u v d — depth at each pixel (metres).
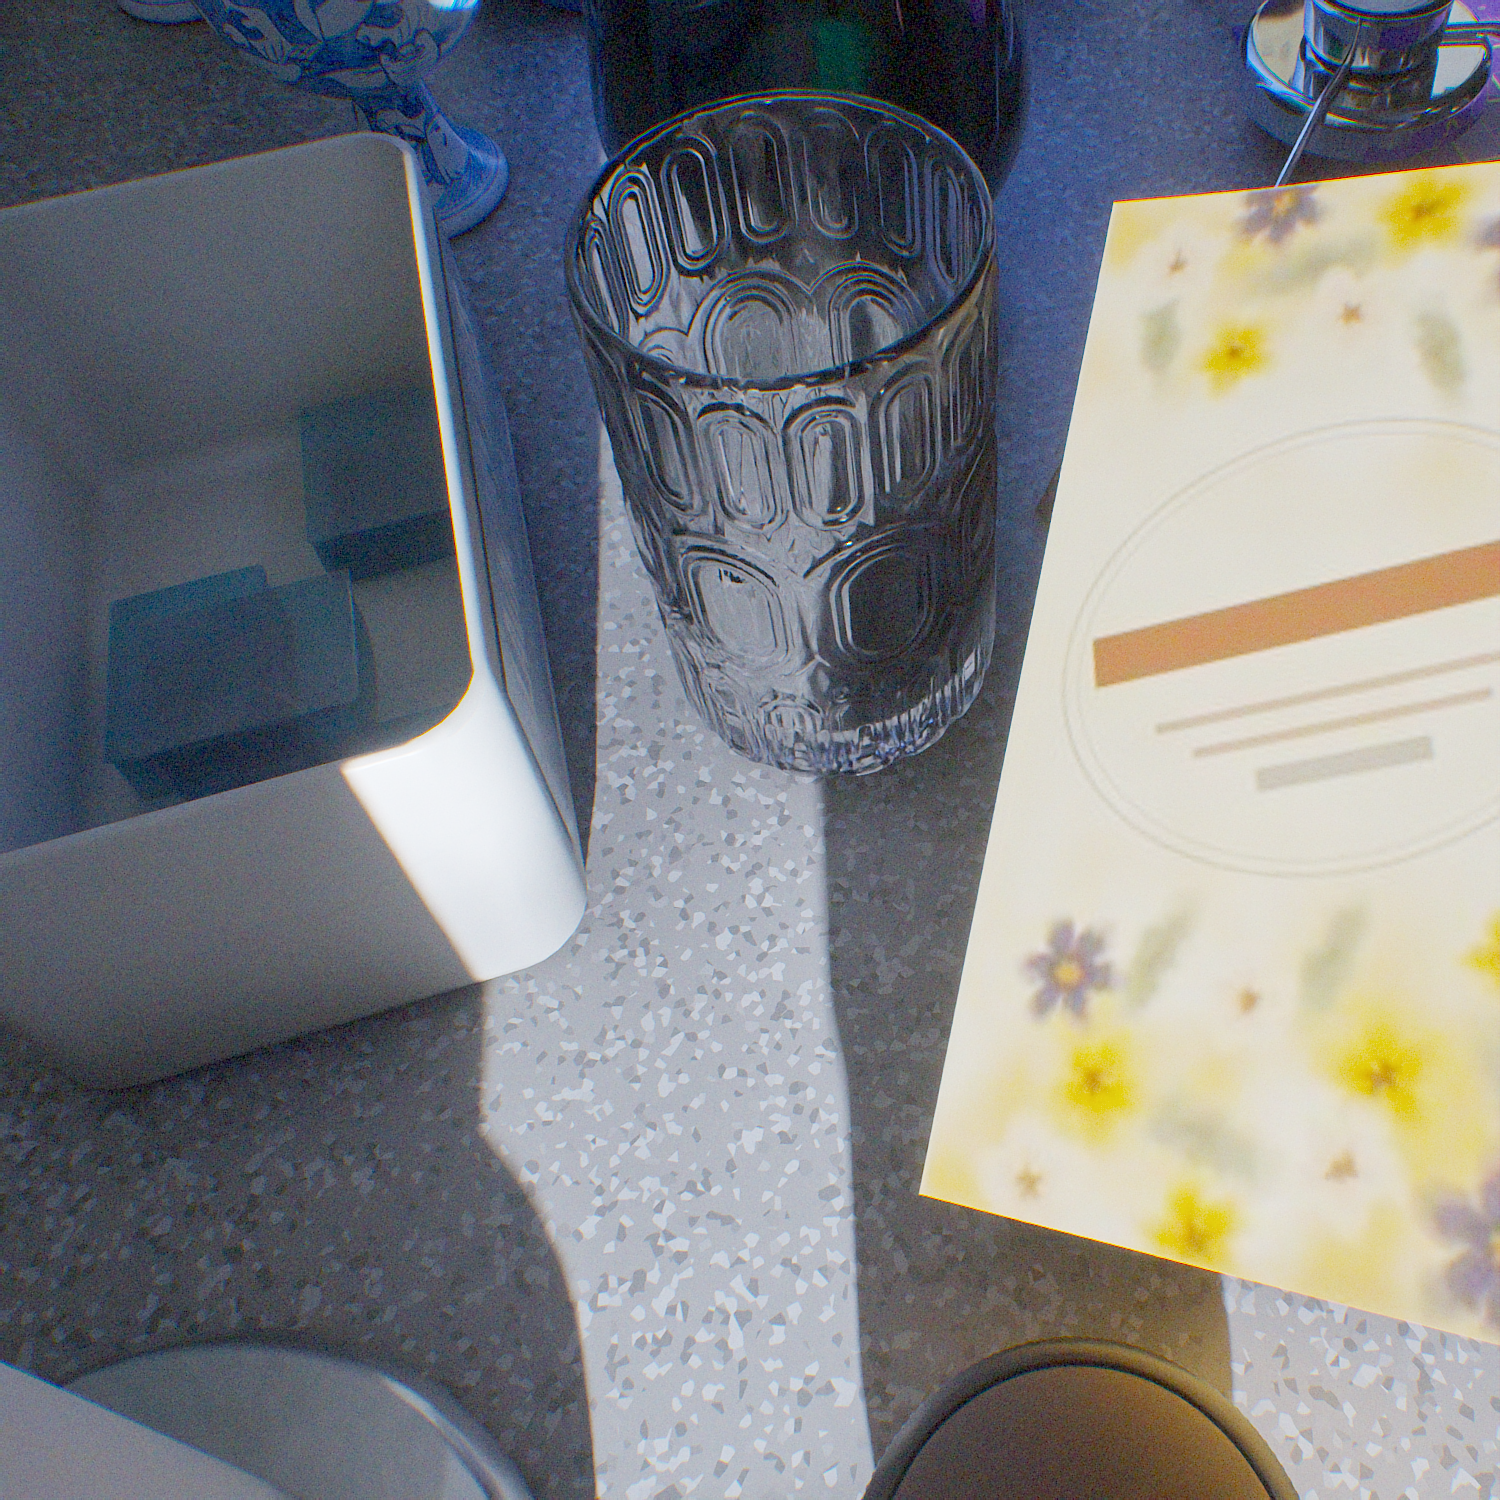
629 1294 0.260
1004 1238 0.263
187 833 0.229
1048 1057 0.227
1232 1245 0.208
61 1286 0.263
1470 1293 0.193
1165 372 0.254
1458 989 0.205
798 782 0.317
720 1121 0.276
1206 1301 0.256
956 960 0.293
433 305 0.289
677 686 0.332
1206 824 0.227
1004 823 0.243
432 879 0.258
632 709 0.329
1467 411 0.228
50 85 0.469
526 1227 0.267
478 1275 0.262
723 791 0.316
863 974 0.292
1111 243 0.267
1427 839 0.213
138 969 0.251
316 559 0.352
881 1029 0.285
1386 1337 0.252
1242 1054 0.215
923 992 0.289
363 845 0.245
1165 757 0.234
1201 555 0.241
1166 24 0.469
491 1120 0.278
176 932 0.247
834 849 0.308
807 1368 0.252
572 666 0.336
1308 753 0.224
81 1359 0.256
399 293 0.351
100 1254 0.266
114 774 0.319
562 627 0.342
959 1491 0.201
